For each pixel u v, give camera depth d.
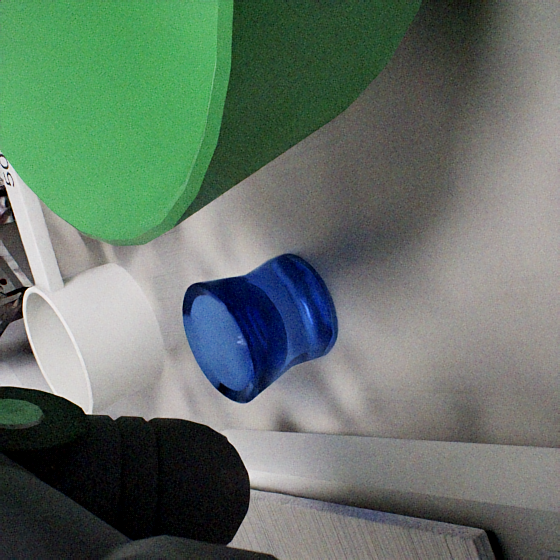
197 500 0.115
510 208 0.170
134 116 0.182
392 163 0.192
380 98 0.188
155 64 0.190
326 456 0.217
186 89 0.186
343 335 0.230
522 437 0.190
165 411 0.347
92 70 0.187
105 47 0.190
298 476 0.216
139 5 0.194
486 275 0.182
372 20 0.126
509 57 0.158
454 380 0.201
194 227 0.274
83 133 0.179
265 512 0.215
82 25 0.190
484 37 0.161
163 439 0.118
